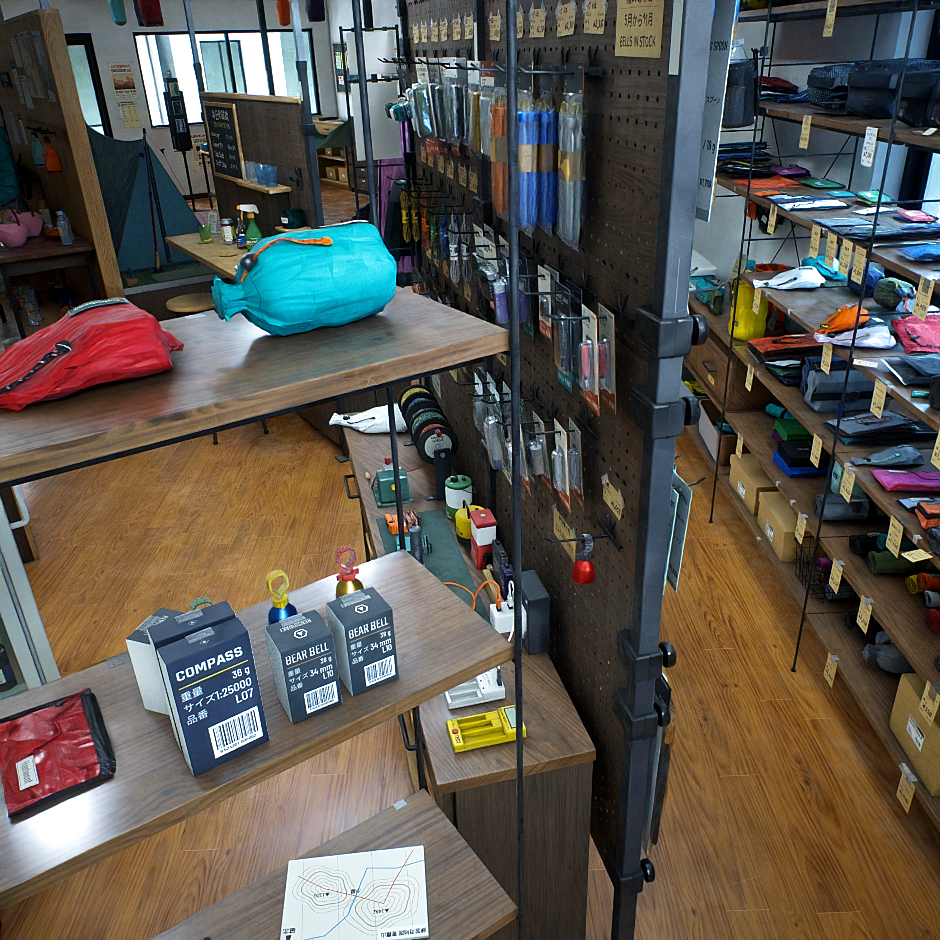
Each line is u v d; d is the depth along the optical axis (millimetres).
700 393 3853
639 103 910
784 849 2006
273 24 11405
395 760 2300
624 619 1179
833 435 2321
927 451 2212
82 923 1902
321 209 3492
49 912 1930
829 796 2140
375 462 2229
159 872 2013
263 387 600
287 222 3529
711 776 2211
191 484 3839
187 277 5617
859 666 2255
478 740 1314
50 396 575
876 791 2149
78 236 5508
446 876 1085
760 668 2581
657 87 865
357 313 719
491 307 1501
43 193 6438
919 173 2655
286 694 749
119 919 1907
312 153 3385
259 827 2118
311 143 3368
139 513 3610
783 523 2702
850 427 2286
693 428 3671
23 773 710
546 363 1370
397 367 650
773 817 2089
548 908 1460
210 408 575
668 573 1203
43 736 746
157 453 4155
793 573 2655
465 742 1312
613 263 1041
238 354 668
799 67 3221
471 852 1115
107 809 685
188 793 697
